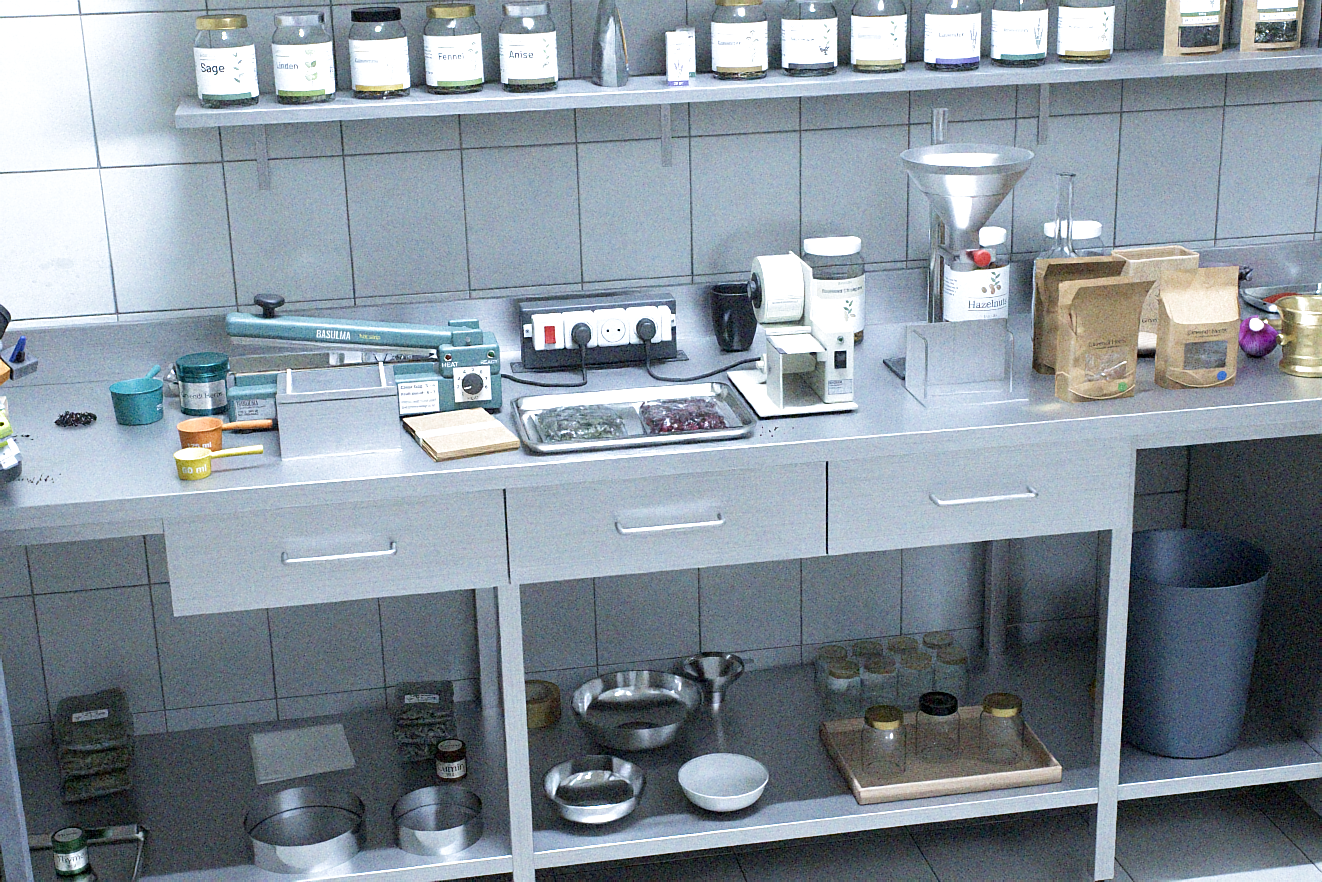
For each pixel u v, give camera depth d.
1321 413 2.987
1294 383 3.059
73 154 3.150
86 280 3.217
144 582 3.399
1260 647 3.461
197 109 2.991
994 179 2.872
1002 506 2.964
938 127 3.055
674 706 3.461
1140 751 3.303
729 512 2.883
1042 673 3.609
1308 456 3.231
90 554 3.365
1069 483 2.973
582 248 3.356
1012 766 3.246
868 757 3.289
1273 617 3.402
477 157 3.273
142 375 3.264
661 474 2.817
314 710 3.535
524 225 3.325
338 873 2.986
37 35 3.083
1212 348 3.074
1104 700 3.132
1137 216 3.530
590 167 3.314
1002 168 2.864
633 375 3.203
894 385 3.107
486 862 3.018
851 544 2.937
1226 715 3.252
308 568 2.788
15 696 3.422
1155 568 3.411
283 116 2.977
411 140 3.243
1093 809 3.214
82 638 3.410
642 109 3.299
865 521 2.929
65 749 3.226
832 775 3.247
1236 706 3.260
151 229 3.210
